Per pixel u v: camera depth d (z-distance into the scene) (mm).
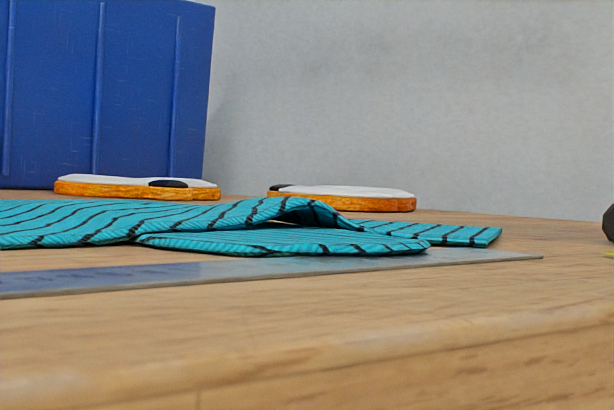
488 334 204
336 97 864
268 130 904
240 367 156
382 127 839
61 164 748
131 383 141
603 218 454
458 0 801
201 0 947
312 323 186
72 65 748
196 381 149
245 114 918
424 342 189
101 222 341
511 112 777
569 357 227
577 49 748
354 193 649
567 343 226
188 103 834
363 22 850
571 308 230
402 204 670
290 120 891
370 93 846
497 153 783
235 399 155
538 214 764
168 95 818
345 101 859
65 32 742
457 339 196
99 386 138
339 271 273
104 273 235
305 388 166
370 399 178
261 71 908
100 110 766
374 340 179
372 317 197
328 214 390
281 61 896
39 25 725
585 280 290
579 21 747
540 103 764
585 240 475
